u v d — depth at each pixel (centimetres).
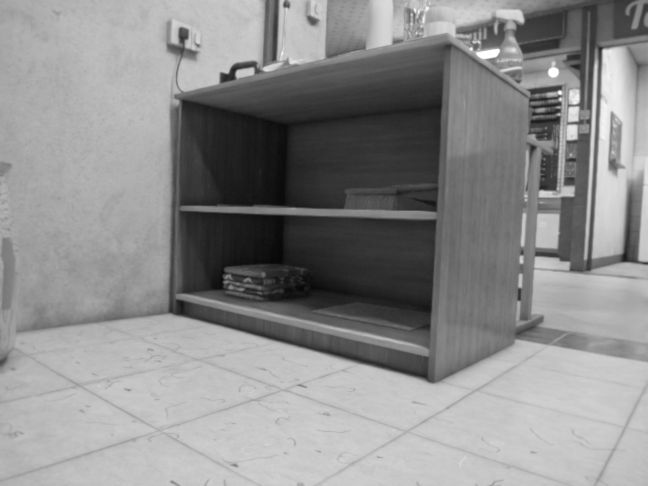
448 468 75.0
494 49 498.1
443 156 113.4
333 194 204.3
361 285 195.9
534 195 180.2
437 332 115.0
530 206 181.2
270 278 175.0
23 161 142.9
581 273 430.9
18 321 144.5
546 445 83.9
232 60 200.1
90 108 157.1
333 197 204.3
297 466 73.9
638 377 125.1
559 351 150.2
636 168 641.1
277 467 73.3
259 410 95.1
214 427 86.3
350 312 157.1
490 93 130.6
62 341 137.1
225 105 185.2
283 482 69.1
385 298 188.8
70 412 89.1
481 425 91.9
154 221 177.8
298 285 185.3
